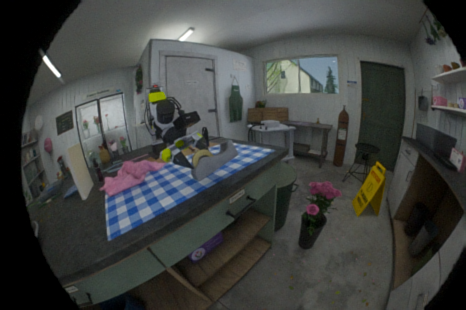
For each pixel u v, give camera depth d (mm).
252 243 995
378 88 1676
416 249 381
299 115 2779
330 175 2104
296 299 574
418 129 748
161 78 1503
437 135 417
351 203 1416
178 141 372
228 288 627
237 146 759
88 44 519
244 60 2655
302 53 2227
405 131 1481
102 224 198
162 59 1409
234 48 2805
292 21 1534
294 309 500
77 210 196
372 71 1625
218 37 2105
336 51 1821
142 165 451
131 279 178
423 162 598
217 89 2315
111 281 123
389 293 291
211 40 2194
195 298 524
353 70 1791
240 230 786
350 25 1209
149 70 1332
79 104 1093
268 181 654
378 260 636
